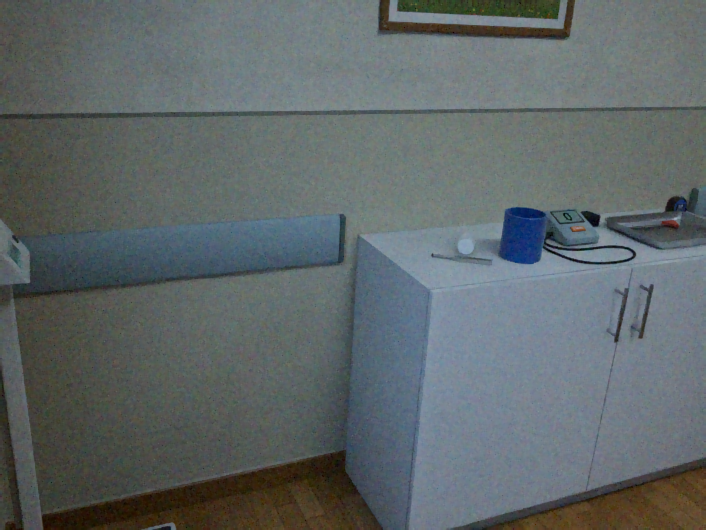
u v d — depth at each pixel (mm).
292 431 2299
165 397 2072
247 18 1791
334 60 1921
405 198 2162
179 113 1806
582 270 1953
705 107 2528
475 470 2033
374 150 2063
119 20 1676
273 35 1832
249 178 1941
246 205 1965
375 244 2058
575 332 1999
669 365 2220
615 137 2410
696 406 2353
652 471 2382
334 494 2319
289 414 2271
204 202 1914
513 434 2044
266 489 2324
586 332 2017
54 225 1779
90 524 2113
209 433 2176
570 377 2056
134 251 1861
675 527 2259
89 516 2102
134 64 1723
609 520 2273
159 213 1875
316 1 1846
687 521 2289
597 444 2214
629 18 2262
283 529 2155
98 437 2031
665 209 2529
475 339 1858
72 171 1752
